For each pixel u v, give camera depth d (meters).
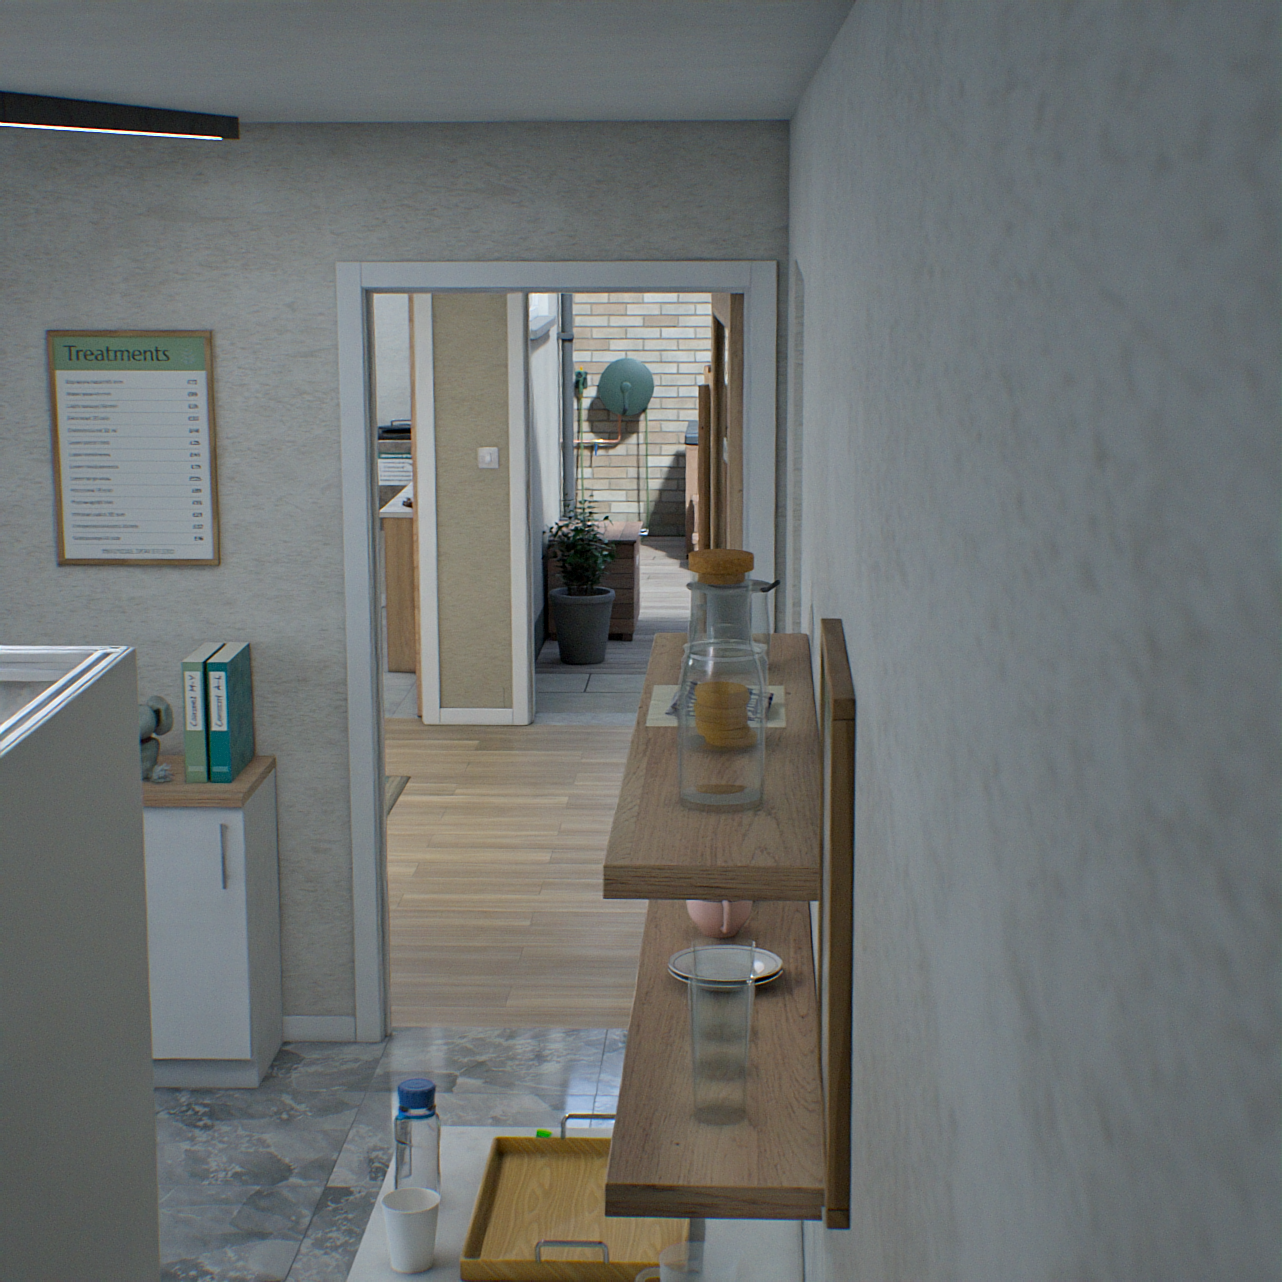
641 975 3.013
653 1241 3.336
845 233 2.083
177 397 6.415
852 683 1.855
